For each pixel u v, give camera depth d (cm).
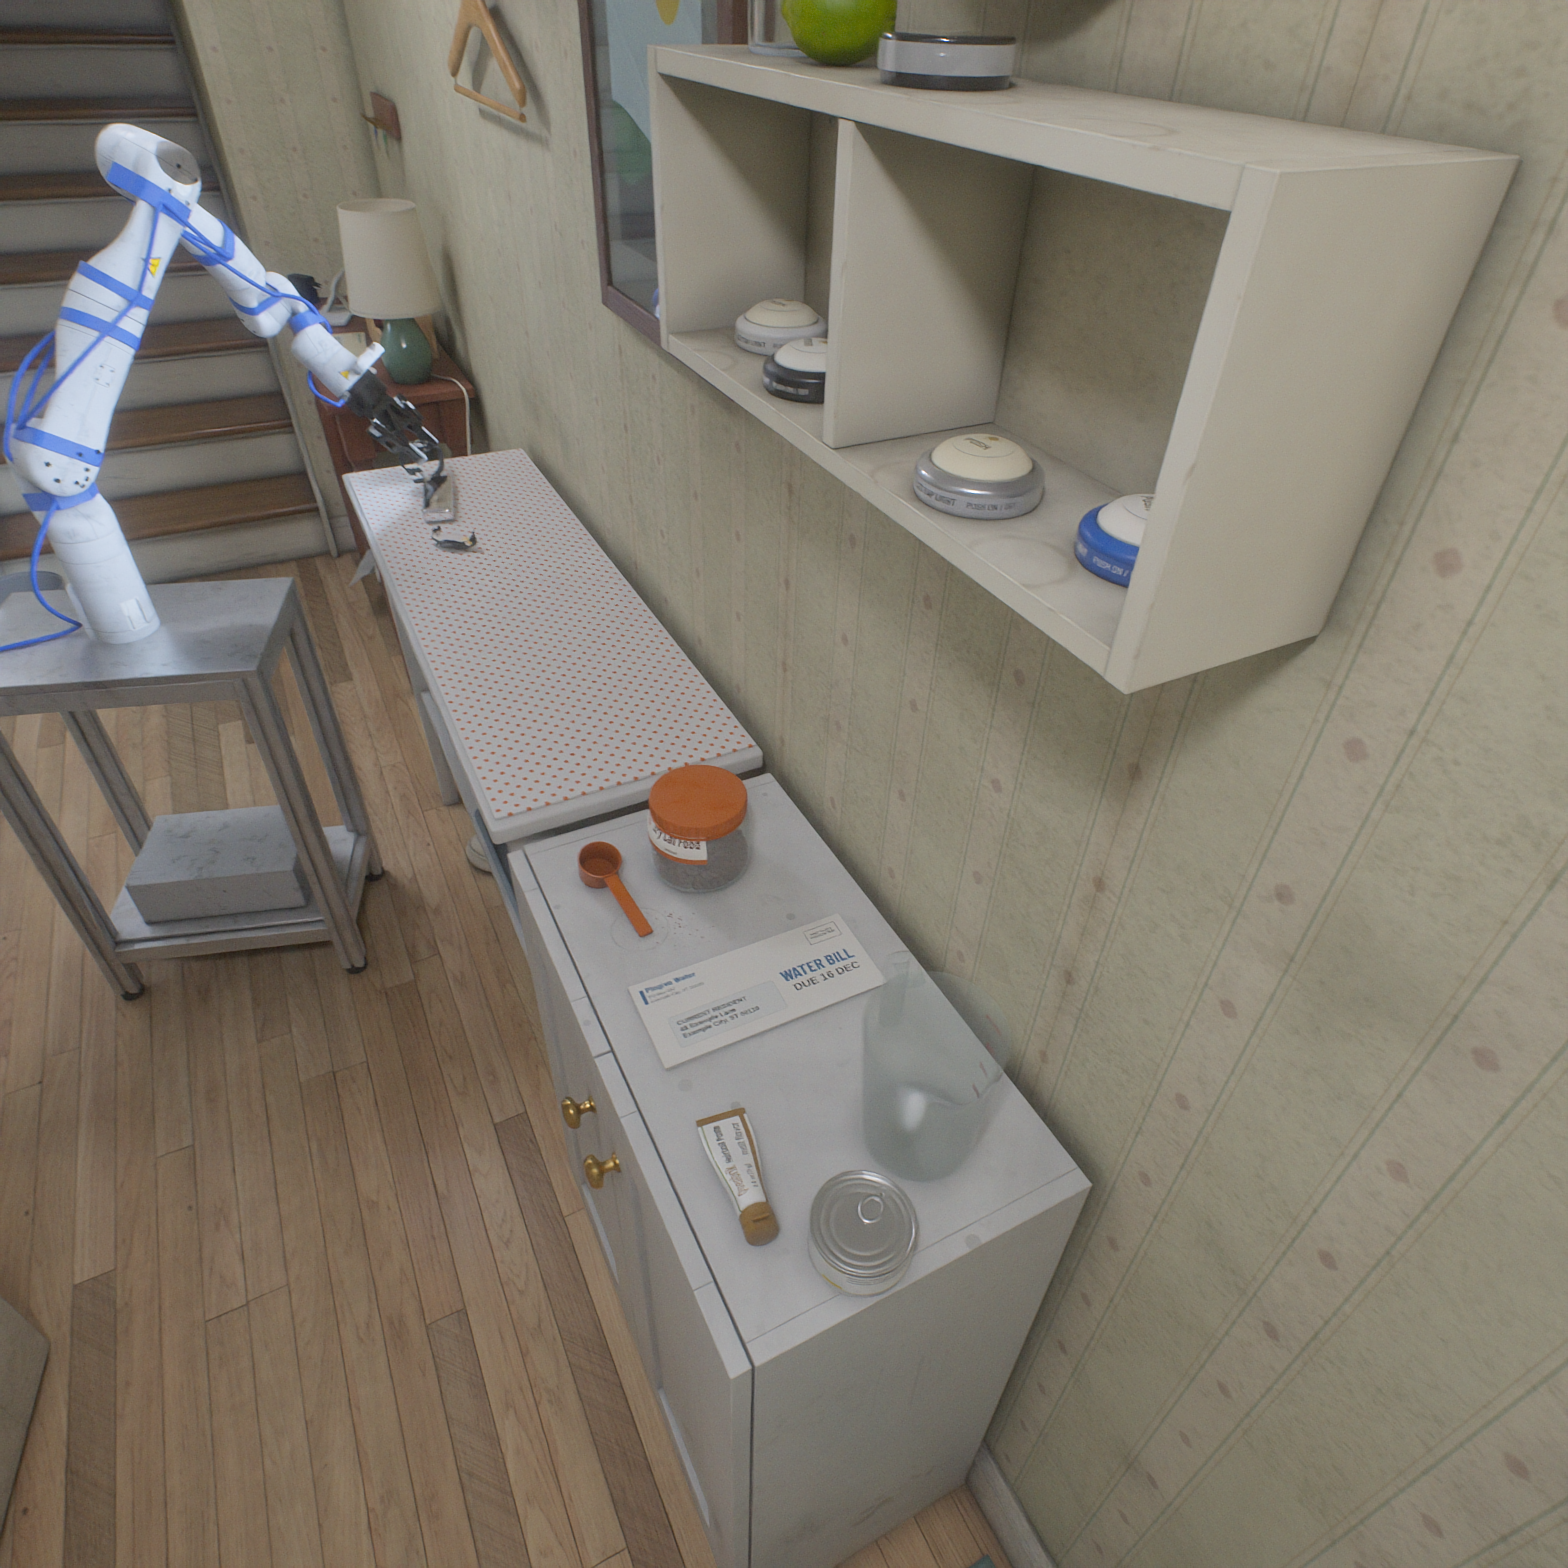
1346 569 50.6
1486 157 38.2
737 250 84.9
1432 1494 62.5
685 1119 88.9
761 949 104.0
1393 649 49.8
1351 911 56.2
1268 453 42.2
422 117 210.8
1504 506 43.5
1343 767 54.2
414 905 212.9
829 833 119.7
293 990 194.6
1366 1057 58.0
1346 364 41.3
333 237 285.3
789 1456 90.2
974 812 89.1
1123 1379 92.6
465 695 134.7
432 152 211.3
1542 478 41.9
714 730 130.2
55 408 137.0
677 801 107.4
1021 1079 94.5
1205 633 47.7
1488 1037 50.8
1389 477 47.6
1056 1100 89.9
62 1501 129.9
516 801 118.1
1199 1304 79.0
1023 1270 90.4
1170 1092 75.0
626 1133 87.9
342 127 272.0
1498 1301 54.5
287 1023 188.6
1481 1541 60.1
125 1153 167.5
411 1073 181.0
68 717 180.6
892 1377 90.8
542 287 165.5
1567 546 41.7
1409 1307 60.1
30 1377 137.3
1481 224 40.1
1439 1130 54.9
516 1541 128.1
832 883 112.3
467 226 201.1
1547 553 42.5
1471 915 49.9
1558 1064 48.0
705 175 80.3
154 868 184.4
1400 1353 61.8
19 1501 129.8
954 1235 81.5
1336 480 45.5
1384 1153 58.7
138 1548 126.4
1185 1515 89.3
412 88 211.9
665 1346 112.9
